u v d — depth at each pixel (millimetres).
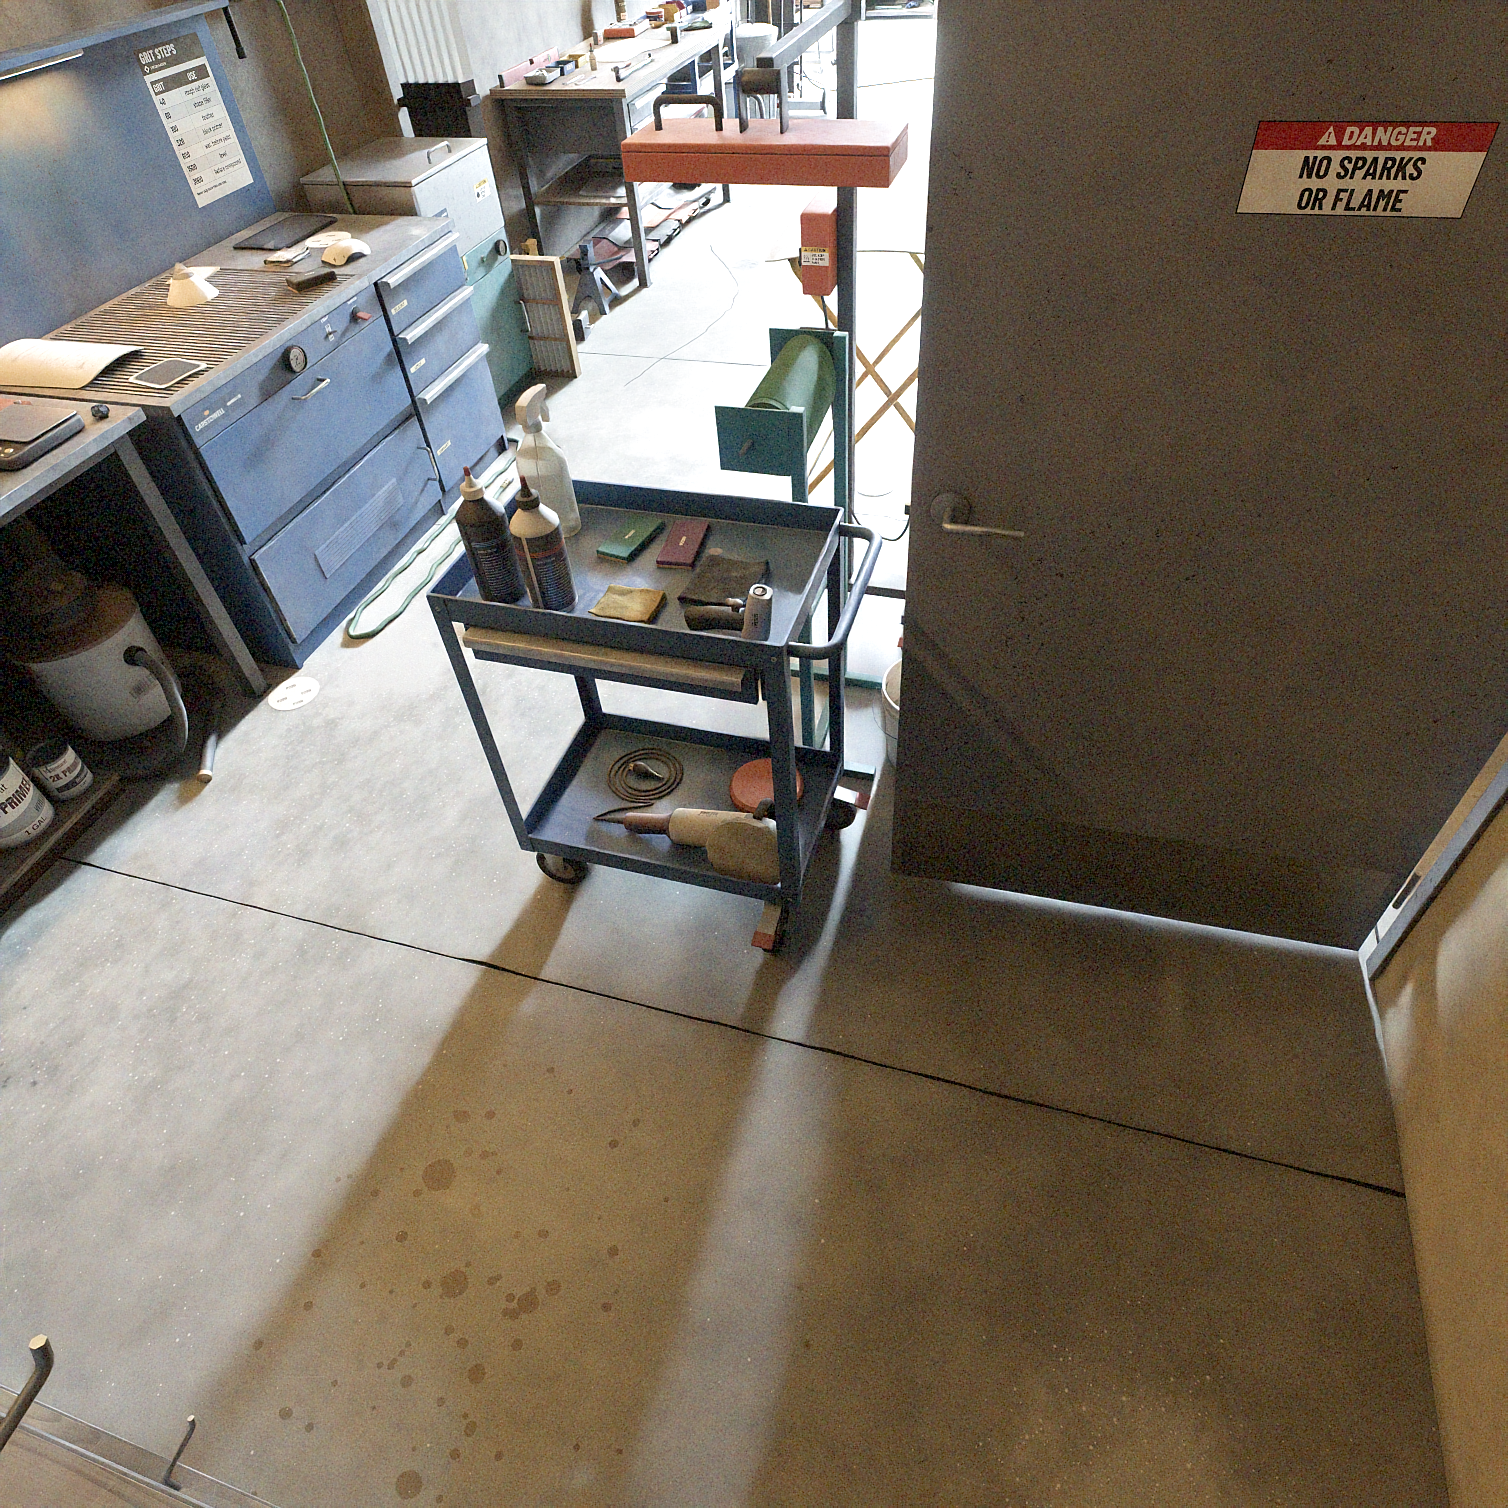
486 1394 1609
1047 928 2178
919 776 2046
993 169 1229
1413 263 1182
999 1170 1814
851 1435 1539
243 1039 2104
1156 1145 1828
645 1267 1733
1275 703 1685
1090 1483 1477
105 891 2420
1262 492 1431
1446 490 1360
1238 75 1100
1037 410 1432
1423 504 1382
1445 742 1650
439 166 3453
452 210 3570
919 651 1810
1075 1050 1971
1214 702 1717
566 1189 1838
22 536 2740
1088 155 1192
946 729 1931
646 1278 1720
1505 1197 1430
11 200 2620
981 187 1247
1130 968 2094
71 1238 1827
